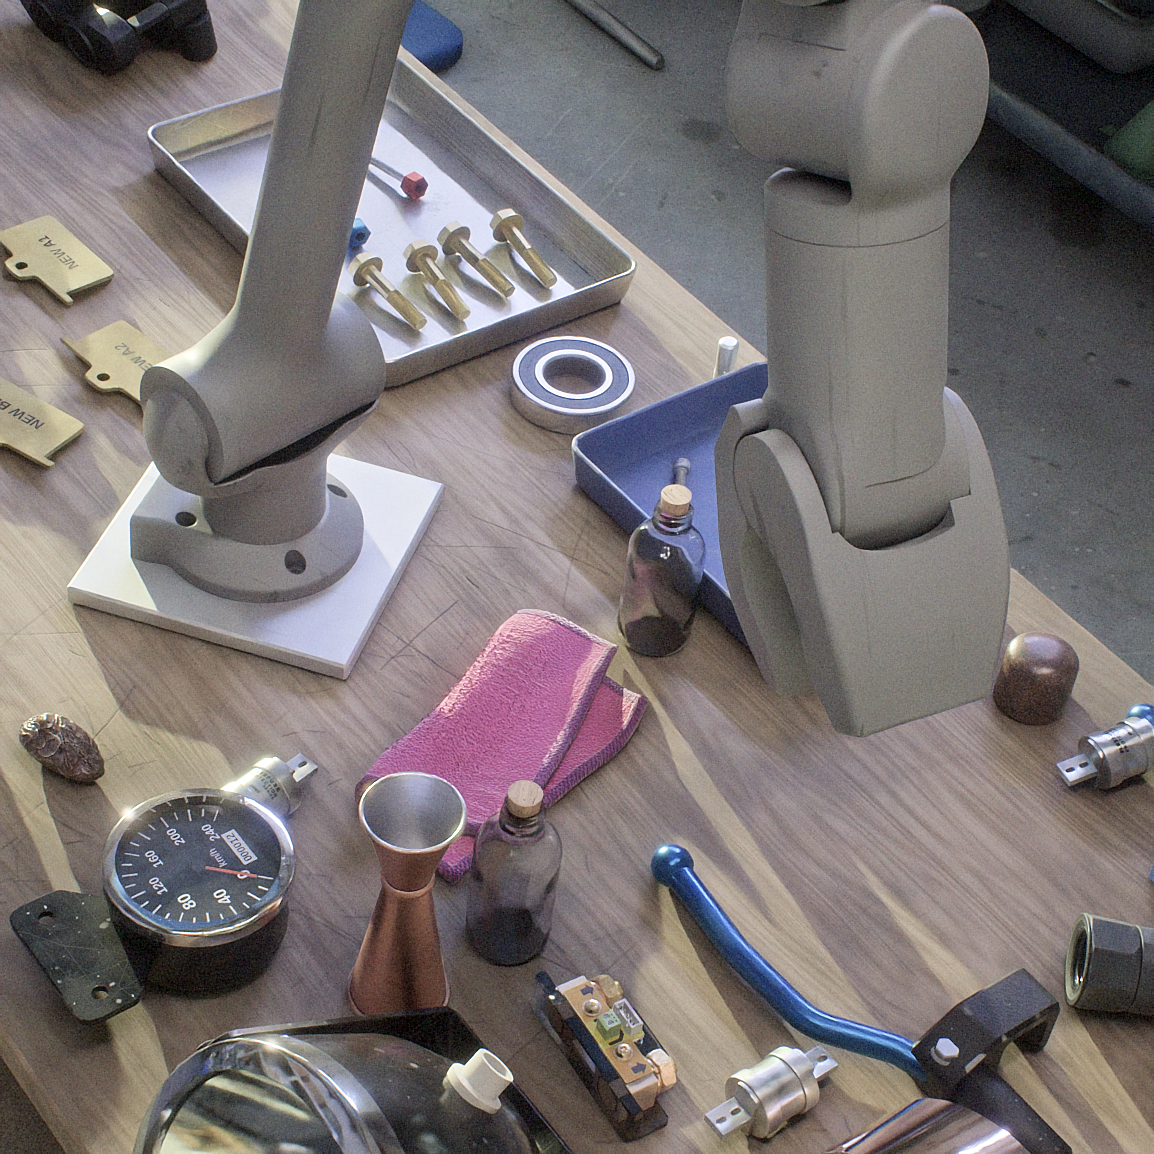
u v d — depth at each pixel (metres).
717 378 1.413
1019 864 1.207
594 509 1.366
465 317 1.470
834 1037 1.103
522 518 1.355
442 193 1.566
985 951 1.166
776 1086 1.066
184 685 1.240
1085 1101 1.110
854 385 0.877
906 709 0.923
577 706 1.239
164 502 1.279
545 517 1.357
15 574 1.286
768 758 1.242
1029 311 2.879
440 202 1.558
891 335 0.869
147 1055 1.079
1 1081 1.641
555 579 1.322
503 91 3.111
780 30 0.842
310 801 1.192
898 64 0.816
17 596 1.274
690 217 2.952
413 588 1.306
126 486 1.343
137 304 1.459
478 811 1.182
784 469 0.893
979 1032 1.091
